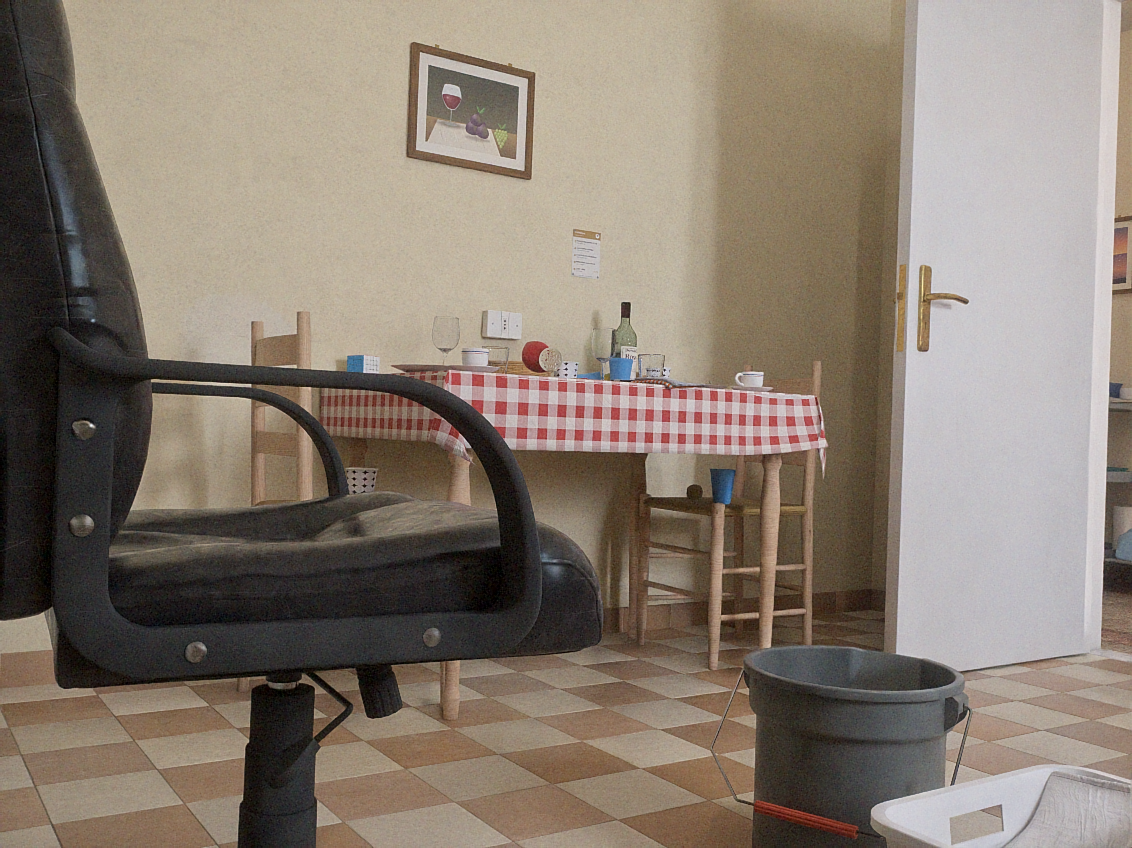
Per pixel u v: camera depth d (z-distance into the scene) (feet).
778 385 10.865
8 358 2.521
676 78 11.643
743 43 12.177
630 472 11.358
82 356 2.463
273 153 9.199
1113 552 16.145
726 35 12.034
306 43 9.349
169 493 8.755
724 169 12.040
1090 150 10.918
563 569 3.243
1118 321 17.473
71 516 2.536
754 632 11.578
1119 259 17.469
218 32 8.930
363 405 8.574
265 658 2.756
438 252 10.079
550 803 6.031
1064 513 10.737
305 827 3.583
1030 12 10.325
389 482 9.830
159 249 8.690
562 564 3.244
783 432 9.097
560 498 10.871
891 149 13.467
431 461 10.064
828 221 12.973
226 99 8.973
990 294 10.029
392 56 9.798
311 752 2.737
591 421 8.033
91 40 8.390
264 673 2.851
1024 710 8.580
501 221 10.453
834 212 13.029
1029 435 10.395
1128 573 17.160
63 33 2.640
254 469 8.278
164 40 8.693
